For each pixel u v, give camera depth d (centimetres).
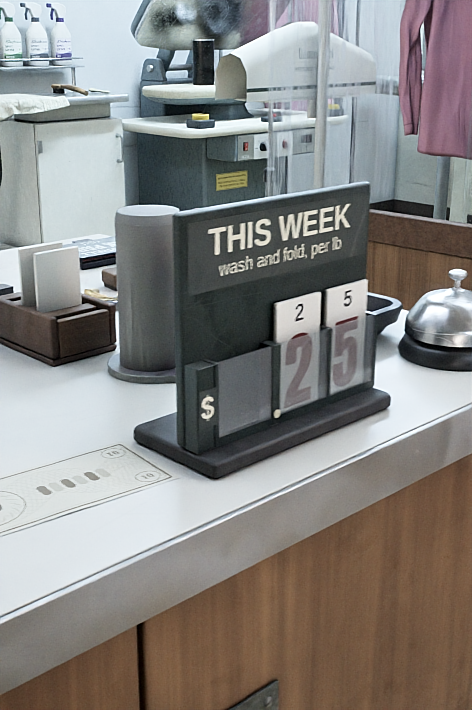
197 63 435.2
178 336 55.6
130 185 480.4
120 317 72.5
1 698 48.2
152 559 49.1
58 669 50.5
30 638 44.7
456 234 192.2
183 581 51.1
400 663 75.7
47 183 397.3
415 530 72.4
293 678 65.8
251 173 452.0
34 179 396.8
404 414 66.2
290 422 61.8
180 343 55.7
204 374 55.8
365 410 65.1
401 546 71.6
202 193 435.9
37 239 405.6
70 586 46.0
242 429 59.2
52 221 403.3
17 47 408.9
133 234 69.3
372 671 73.0
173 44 441.0
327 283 63.5
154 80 459.9
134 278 70.3
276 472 57.6
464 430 68.0
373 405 65.6
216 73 259.3
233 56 260.3
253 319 59.3
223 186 441.5
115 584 47.7
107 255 107.6
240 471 57.7
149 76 460.5
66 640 46.3
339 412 63.5
